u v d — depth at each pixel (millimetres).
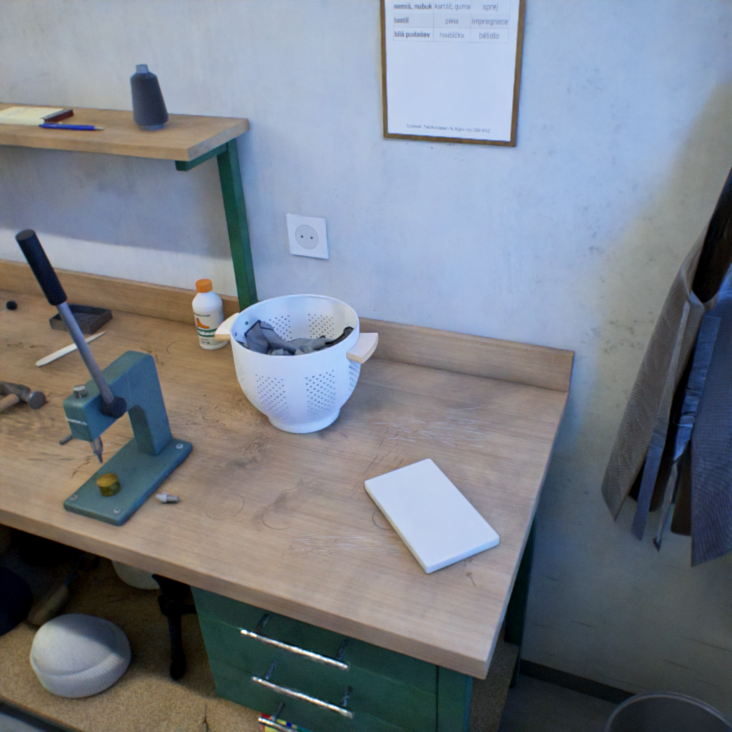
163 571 1069
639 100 1084
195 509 1137
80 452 1269
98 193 1580
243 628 1054
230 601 1098
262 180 1405
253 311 1315
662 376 1174
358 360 1191
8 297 1798
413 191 1297
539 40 1093
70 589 1937
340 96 1258
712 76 1033
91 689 1653
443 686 1003
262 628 1059
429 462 1185
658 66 1052
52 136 1286
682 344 1062
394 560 1033
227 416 1341
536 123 1157
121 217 1591
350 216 1372
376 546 1056
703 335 1061
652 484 1220
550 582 1668
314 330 1376
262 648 1133
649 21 1027
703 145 1082
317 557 1043
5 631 1820
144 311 1679
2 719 1826
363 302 1463
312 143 1324
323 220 1389
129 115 1395
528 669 1853
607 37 1057
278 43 1251
